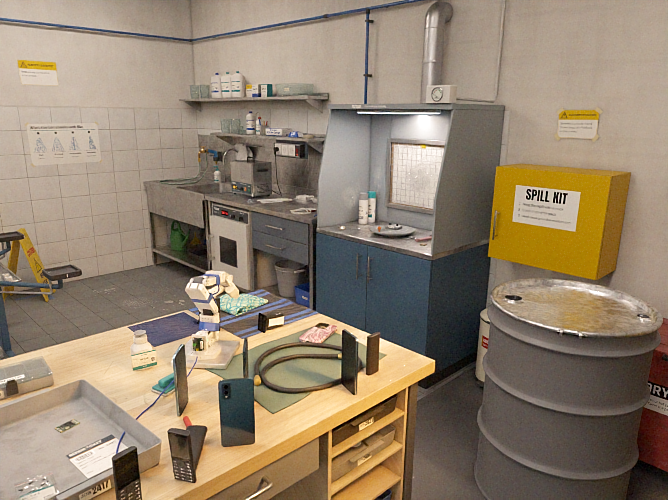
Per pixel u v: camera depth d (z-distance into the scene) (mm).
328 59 4025
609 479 1967
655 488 2298
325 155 3387
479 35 3099
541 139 2941
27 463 1105
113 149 5036
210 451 1157
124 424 1215
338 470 1474
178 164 5537
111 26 4805
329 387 1433
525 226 2797
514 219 2835
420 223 3464
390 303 3108
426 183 3383
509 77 3012
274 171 4748
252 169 4269
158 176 5408
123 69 4954
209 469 1099
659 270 2626
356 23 3762
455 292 3079
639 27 2504
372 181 3707
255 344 1694
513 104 3023
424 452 2526
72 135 4756
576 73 2746
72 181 4835
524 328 1929
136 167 5228
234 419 1157
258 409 1323
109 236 5176
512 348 1991
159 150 5360
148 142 5263
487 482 2217
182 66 5354
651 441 2325
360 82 3833
